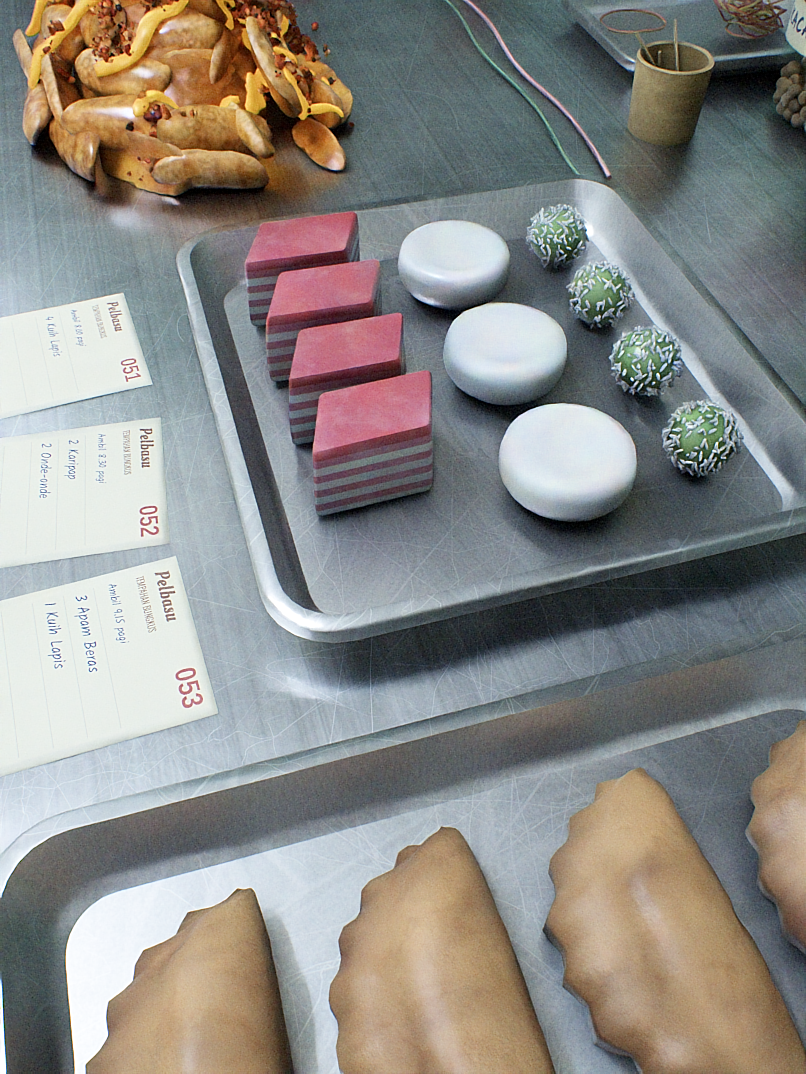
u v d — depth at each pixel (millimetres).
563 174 592
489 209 536
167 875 310
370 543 400
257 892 308
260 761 338
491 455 434
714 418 407
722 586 390
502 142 616
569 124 632
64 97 594
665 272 495
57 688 356
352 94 655
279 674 361
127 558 396
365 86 663
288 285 449
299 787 312
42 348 480
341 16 737
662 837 292
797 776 309
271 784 309
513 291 512
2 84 661
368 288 447
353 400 399
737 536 375
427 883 281
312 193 574
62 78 608
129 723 347
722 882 311
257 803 311
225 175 562
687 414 414
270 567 362
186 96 574
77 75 635
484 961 267
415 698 355
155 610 379
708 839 320
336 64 684
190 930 281
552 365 436
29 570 391
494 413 451
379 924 281
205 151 558
